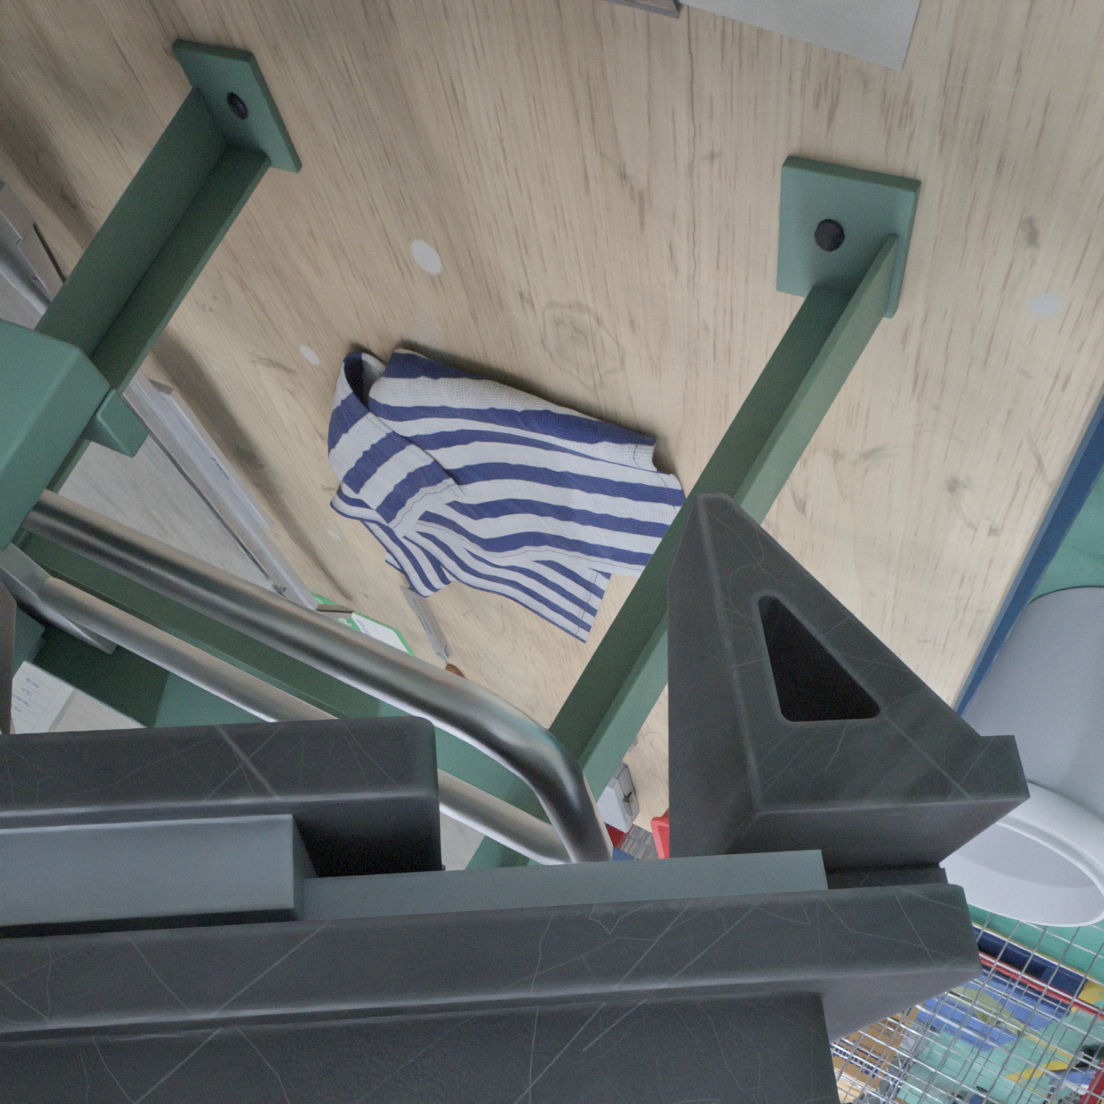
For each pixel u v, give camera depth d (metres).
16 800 0.069
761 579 0.110
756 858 0.080
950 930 0.070
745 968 0.068
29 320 0.579
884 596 0.392
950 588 0.365
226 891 0.071
